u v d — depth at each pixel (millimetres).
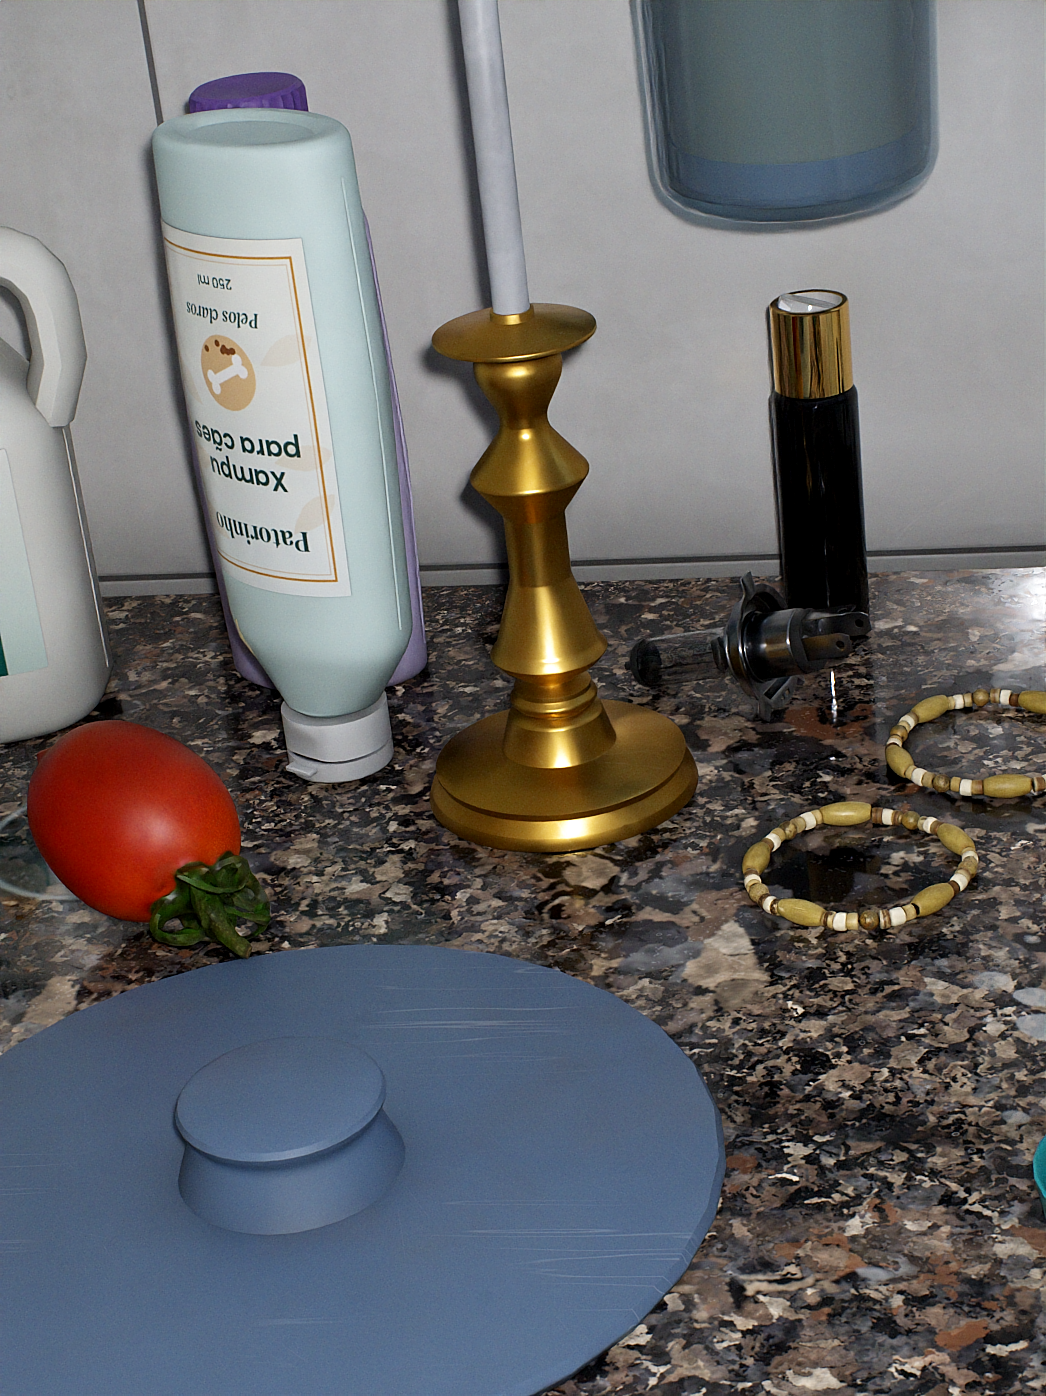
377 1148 723
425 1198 717
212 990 821
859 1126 738
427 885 877
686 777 911
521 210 1032
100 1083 782
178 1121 721
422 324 1058
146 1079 781
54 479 972
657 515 1078
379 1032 791
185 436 1094
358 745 938
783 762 926
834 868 860
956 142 996
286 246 848
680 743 918
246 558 910
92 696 1006
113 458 1103
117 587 1128
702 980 810
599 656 895
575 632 890
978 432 1043
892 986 797
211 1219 717
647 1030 779
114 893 836
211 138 865
